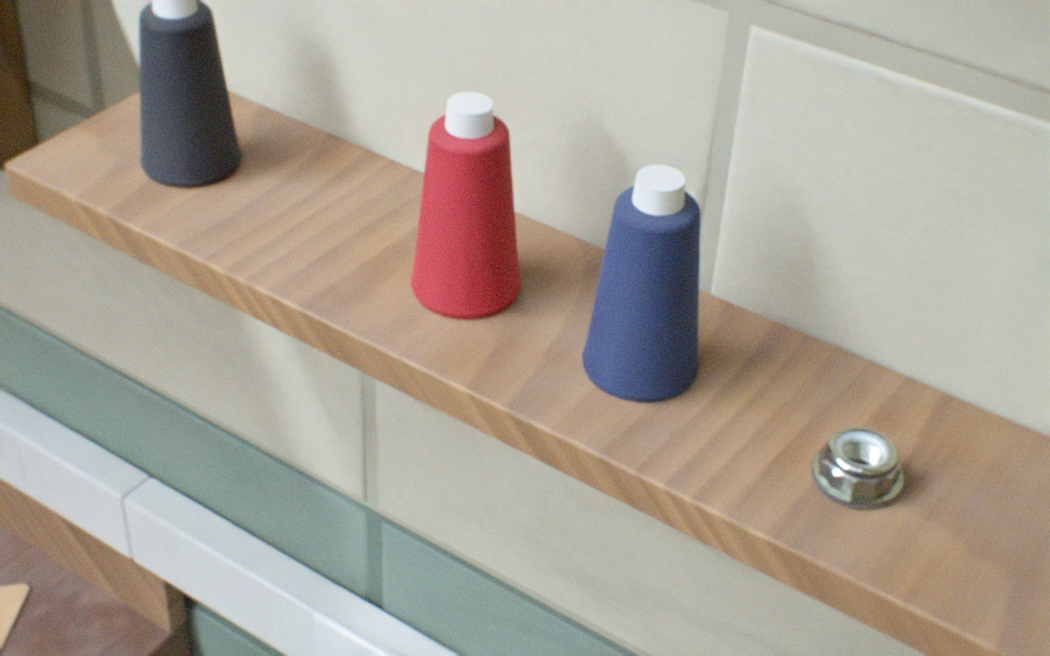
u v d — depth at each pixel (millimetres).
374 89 876
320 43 883
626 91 773
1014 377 724
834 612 871
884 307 747
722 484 691
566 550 983
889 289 741
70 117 1062
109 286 1140
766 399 738
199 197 854
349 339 768
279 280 797
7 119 1064
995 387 733
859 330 763
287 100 924
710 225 787
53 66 1045
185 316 1101
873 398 741
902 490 692
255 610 1180
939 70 671
